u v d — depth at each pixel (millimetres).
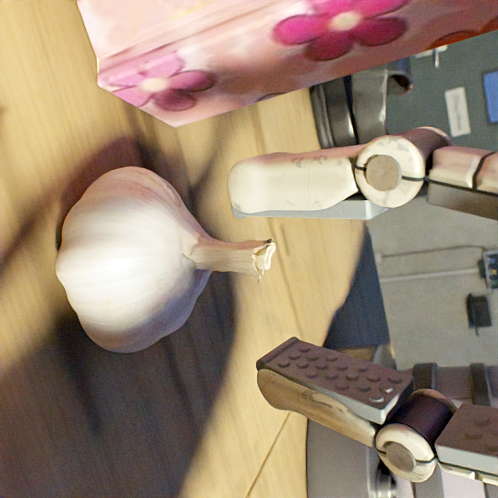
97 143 179
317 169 84
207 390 225
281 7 148
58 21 170
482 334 3174
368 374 102
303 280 380
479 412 89
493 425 84
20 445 132
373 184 76
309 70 185
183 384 208
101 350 166
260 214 98
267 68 181
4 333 133
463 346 3246
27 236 144
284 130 390
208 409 224
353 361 109
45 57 161
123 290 131
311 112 480
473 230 3014
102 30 178
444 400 96
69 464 146
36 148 152
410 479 89
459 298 3166
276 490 279
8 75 146
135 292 131
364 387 97
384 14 153
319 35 161
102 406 162
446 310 3222
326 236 464
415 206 3111
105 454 161
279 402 111
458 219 3030
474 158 69
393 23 158
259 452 266
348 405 96
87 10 177
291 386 106
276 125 374
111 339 141
